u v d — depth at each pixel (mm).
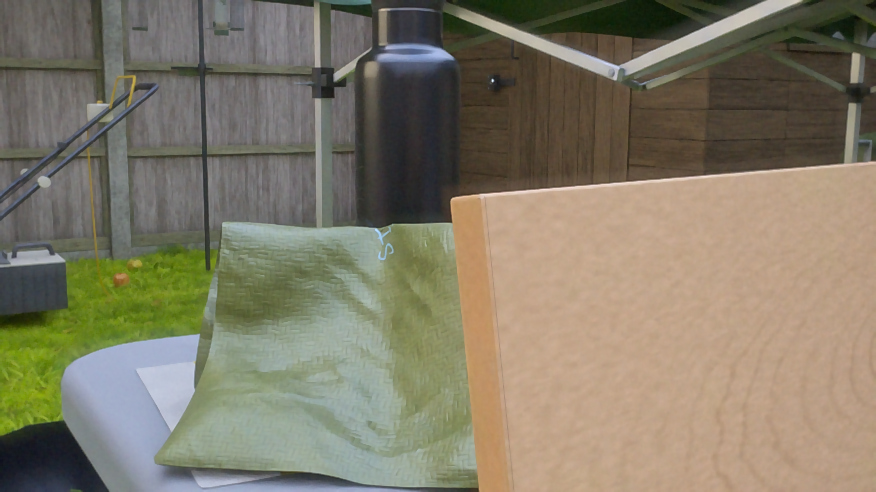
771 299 262
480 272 192
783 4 1096
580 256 209
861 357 296
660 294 228
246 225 506
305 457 417
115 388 547
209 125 5386
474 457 409
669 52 1254
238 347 494
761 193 261
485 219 191
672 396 230
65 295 3648
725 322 246
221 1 4310
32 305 3590
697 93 3827
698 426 236
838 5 1557
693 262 238
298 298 502
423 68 616
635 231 223
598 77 4321
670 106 3959
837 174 290
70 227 5062
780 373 263
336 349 486
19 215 4923
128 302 4053
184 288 4394
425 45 627
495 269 192
